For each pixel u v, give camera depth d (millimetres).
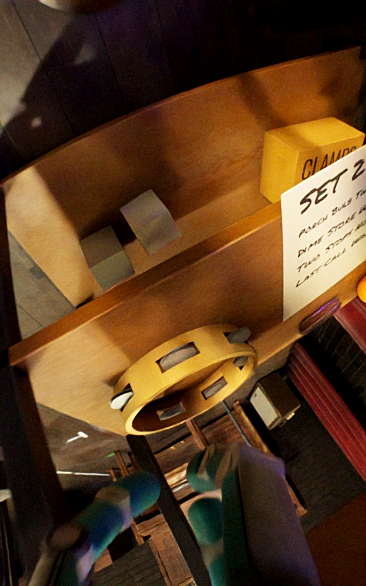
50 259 598
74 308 909
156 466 499
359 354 1731
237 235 277
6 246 374
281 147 597
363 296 542
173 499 462
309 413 3160
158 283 264
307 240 336
